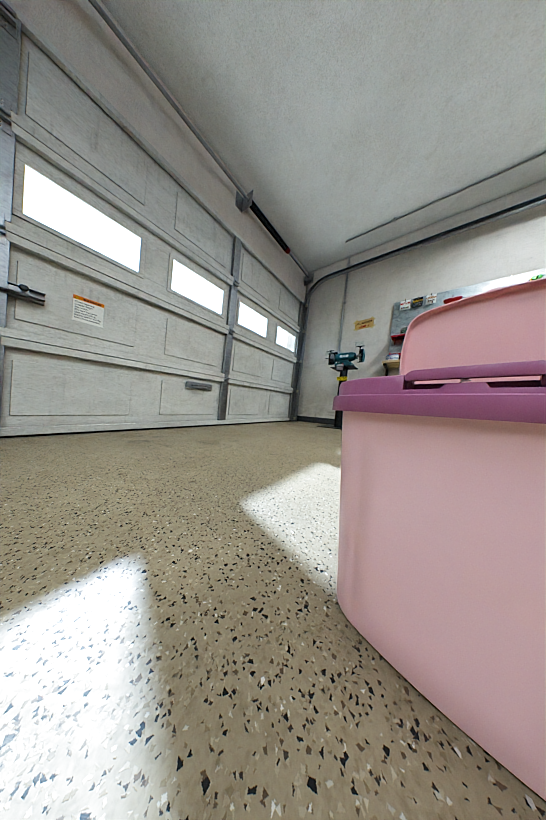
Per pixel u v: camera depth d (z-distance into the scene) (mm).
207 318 1499
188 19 971
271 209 1890
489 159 1431
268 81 1143
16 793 98
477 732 120
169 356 1338
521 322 218
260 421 2149
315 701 135
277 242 2078
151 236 1174
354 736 121
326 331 2572
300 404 2770
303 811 98
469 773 111
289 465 670
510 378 220
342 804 100
